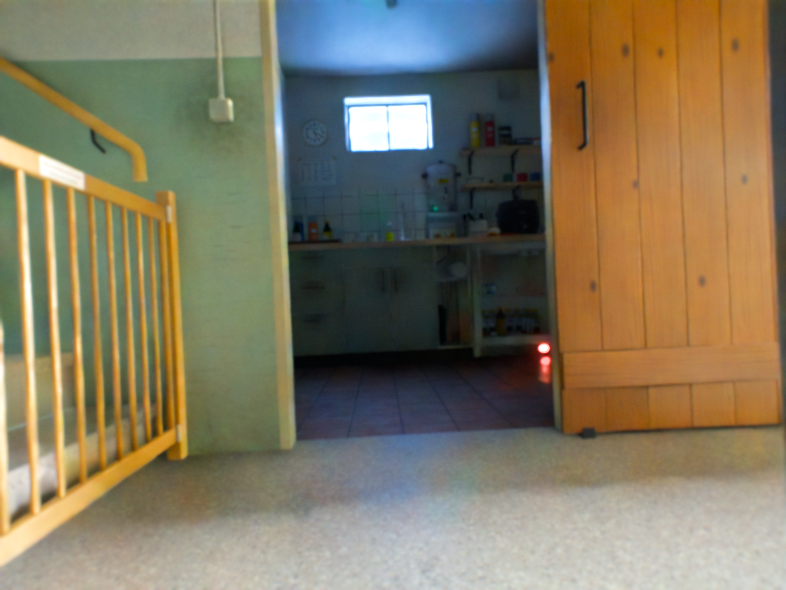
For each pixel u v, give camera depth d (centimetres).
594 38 174.6
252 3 174.9
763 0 176.4
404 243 379.3
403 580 90.9
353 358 389.5
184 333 174.3
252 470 154.8
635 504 118.6
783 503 116.6
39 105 172.8
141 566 100.8
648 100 175.2
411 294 384.0
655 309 175.4
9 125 172.5
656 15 175.2
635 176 175.1
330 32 369.0
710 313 176.0
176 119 174.1
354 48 393.6
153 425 173.4
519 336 383.4
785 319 54.9
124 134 173.6
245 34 174.8
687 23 175.6
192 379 174.5
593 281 174.8
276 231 174.8
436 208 412.5
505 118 444.3
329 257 382.1
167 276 167.4
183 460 168.5
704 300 175.9
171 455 169.4
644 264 175.3
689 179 175.7
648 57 175.2
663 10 175.3
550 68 174.2
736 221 176.2
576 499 122.6
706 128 175.8
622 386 173.4
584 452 157.5
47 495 118.9
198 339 174.5
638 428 175.3
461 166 443.2
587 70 174.6
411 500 126.2
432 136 442.4
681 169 175.7
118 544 110.7
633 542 101.1
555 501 121.9
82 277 173.3
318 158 439.4
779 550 96.5
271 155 174.7
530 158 445.0
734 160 176.2
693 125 175.7
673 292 175.6
